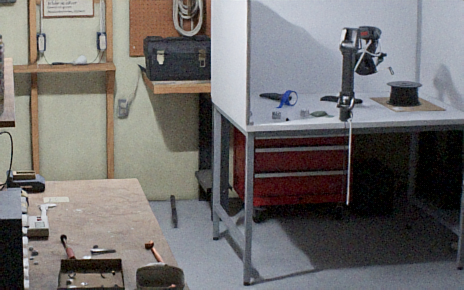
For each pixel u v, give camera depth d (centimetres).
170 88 644.0
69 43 690.3
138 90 699.7
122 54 694.4
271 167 651.4
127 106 696.5
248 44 526.6
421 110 565.9
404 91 577.0
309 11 611.9
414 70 624.9
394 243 613.0
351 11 614.4
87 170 706.9
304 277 561.6
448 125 546.3
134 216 393.2
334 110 570.3
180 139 708.1
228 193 662.9
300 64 617.3
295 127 536.9
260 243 620.4
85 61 673.3
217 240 627.7
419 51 621.1
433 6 598.8
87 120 700.7
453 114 556.0
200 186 713.3
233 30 552.6
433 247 603.1
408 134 720.7
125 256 348.8
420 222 651.9
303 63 617.3
